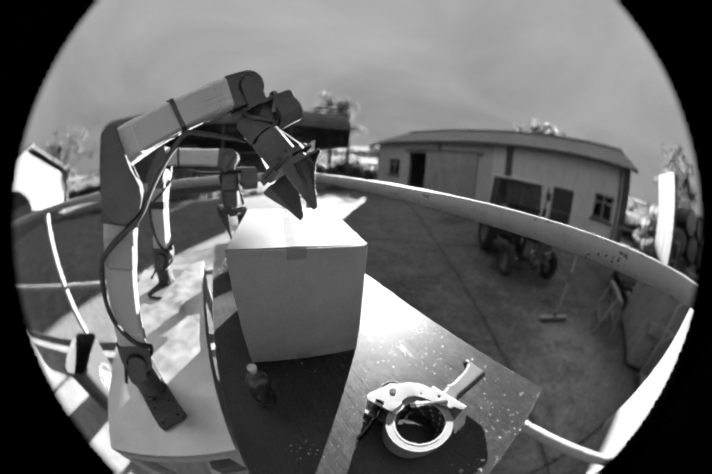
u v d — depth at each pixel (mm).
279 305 327
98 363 326
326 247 328
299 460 169
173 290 529
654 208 3452
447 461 160
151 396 170
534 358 1571
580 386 899
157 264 493
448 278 3567
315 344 378
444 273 3753
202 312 474
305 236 361
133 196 164
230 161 549
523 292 2964
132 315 177
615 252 173
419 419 250
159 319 389
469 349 405
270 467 145
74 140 5764
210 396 249
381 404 240
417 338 456
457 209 475
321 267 334
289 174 307
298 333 356
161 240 498
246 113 291
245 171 603
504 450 145
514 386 274
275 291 318
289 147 333
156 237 477
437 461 164
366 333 473
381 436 223
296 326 350
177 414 174
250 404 251
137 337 175
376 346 432
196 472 255
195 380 269
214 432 180
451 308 2716
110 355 576
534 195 3851
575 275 3323
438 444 167
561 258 4372
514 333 2056
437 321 2460
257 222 416
